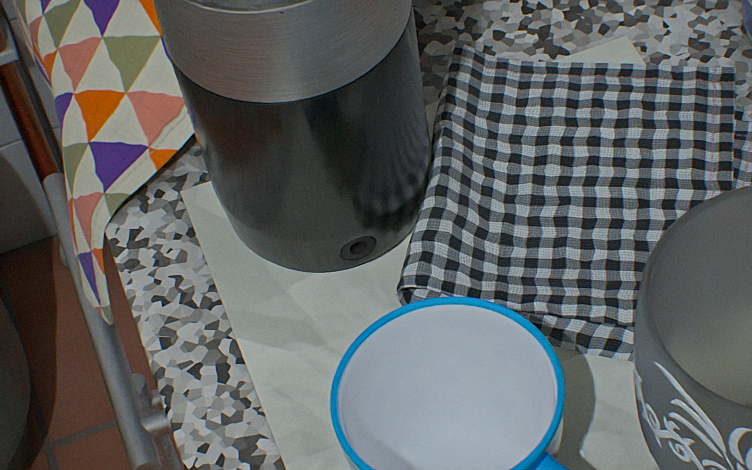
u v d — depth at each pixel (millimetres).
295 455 569
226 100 541
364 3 520
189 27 522
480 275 594
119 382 731
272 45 517
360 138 558
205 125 563
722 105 636
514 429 548
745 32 662
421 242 595
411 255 594
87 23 678
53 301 1768
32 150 1661
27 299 1774
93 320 754
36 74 1651
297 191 571
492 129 637
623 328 582
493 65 659
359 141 559
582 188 618
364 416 535
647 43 665
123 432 718
